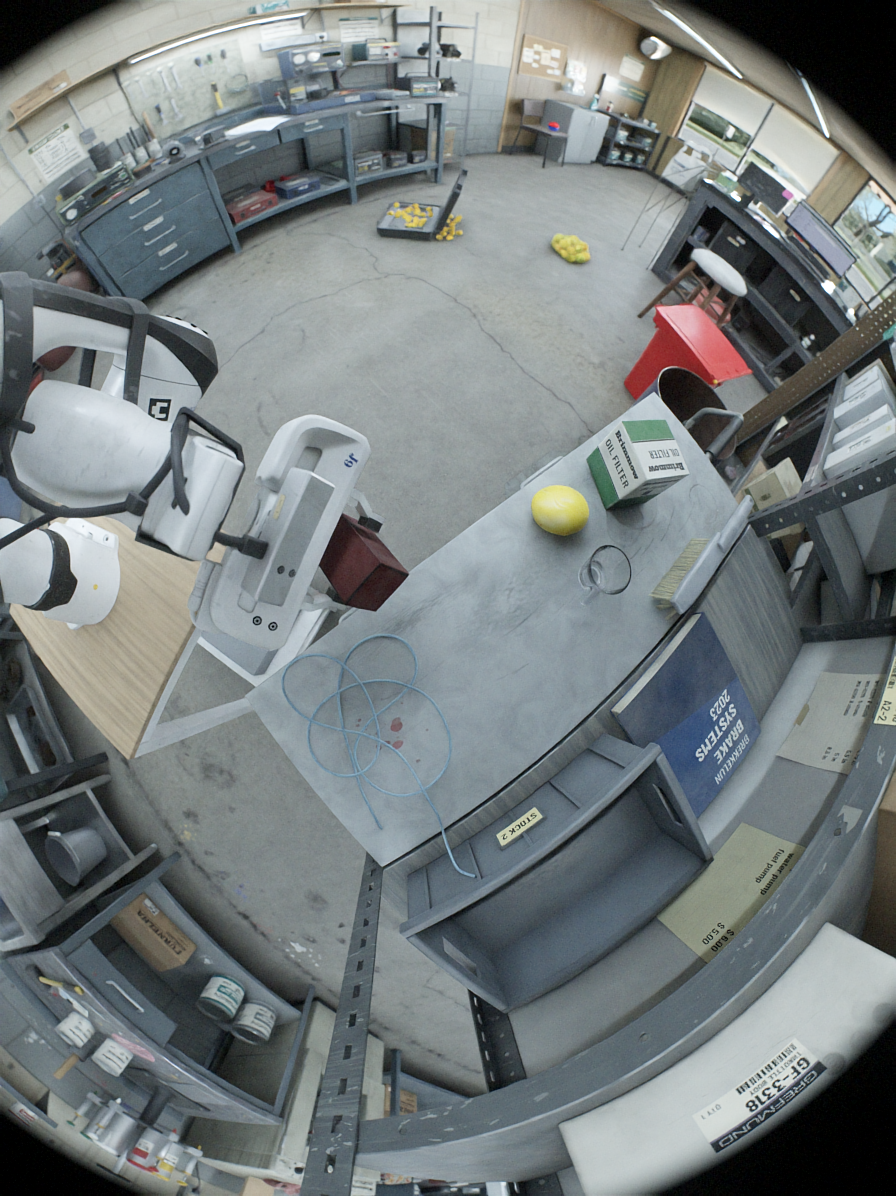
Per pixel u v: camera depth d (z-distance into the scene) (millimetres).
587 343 1597
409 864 432
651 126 1370
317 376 1563
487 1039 247
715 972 71
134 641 489
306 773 453
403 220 1726
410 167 1671
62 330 122
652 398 531
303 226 1798
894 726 72
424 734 459
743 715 420
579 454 513
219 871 1245
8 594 302
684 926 254
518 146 2048
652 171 2186
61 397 154
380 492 1472
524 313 1625
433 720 462
